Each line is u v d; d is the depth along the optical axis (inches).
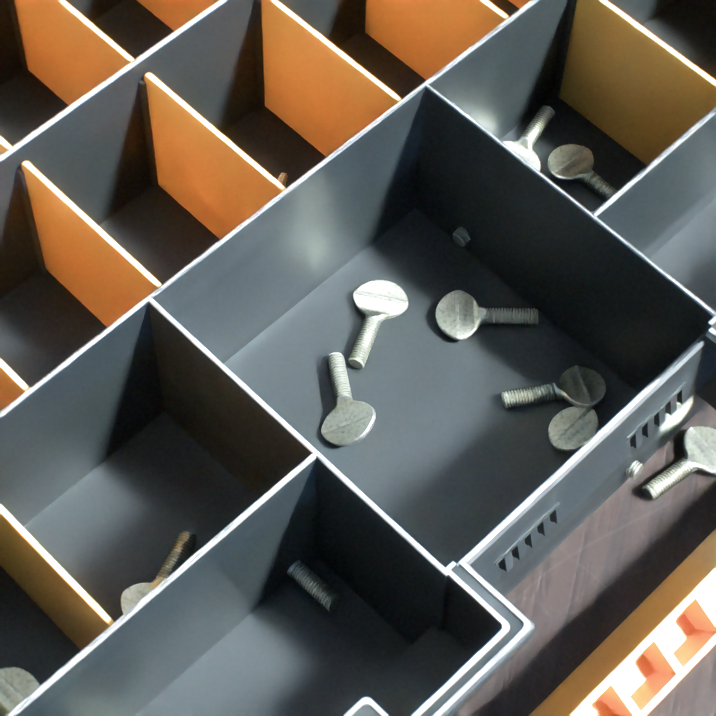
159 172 24.37
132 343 21.00
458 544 22.01
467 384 23.18
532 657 21.36
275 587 21.54
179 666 20.83
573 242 22.01
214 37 23.39
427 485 22.42
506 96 24.41
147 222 24.38
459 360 23.36
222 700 20.91
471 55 22.72
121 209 24.49
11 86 25.57
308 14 24.79
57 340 23.39
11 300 23.70
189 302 21.40
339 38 25.90
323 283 23.93
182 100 22.42
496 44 23.06
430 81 22.37
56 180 22.83
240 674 21.09
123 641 18.94
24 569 20.58
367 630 21.41
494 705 21.04
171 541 21.95
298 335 23.51
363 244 24.10
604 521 22.30
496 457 22.64
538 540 20.12
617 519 22.32
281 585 21.66
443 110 22.36
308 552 21.59
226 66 24.09
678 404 21.94
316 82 23.80
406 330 23.58
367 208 23.43
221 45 23.64
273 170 24.88
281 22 23.46
